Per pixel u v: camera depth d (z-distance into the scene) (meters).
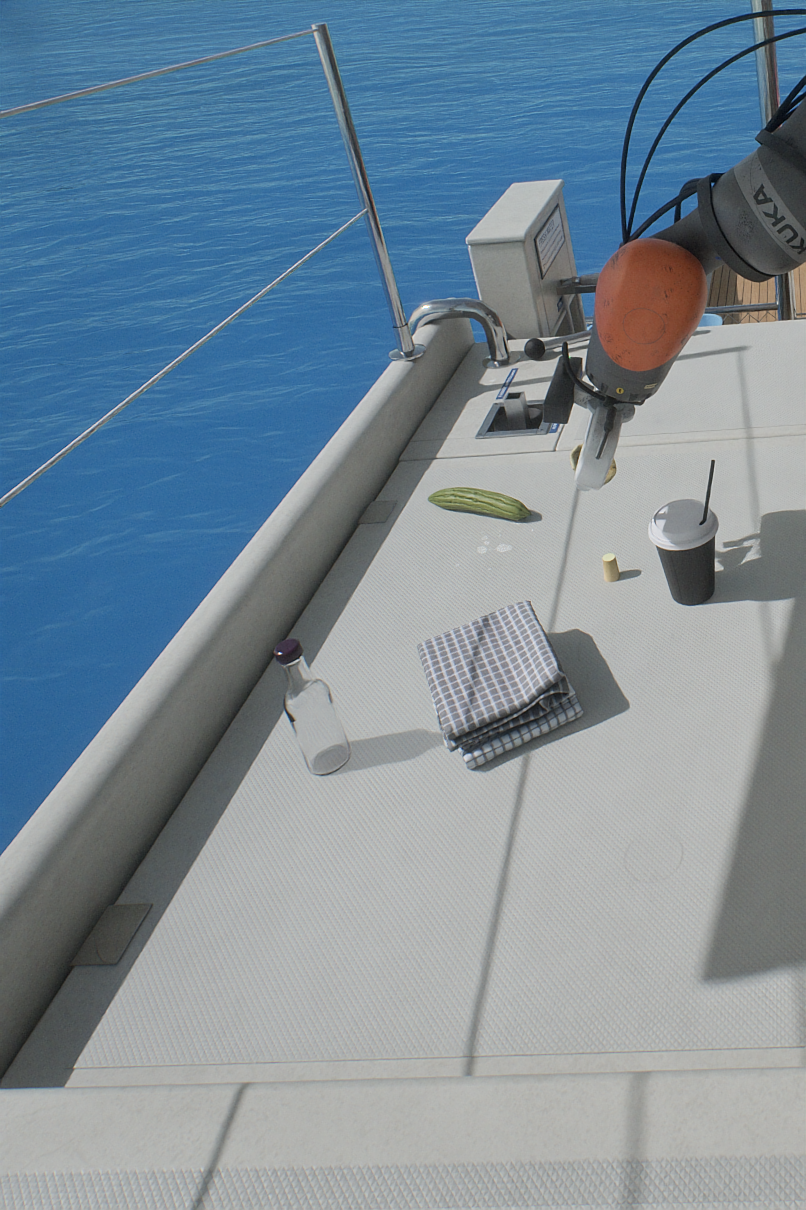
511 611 1.224
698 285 1.121
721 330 2.101
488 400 1.907
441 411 1.884
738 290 6.817
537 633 1.177
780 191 1.053
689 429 1.733
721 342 2.046
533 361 2.049
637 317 1.118
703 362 1.969
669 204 1.152
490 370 2.028
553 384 1.219
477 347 2.139
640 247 1.112
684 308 1.118
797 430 1.700
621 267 1.108
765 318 6.347
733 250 1.107
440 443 1.772
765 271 1.119
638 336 1.132
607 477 1.291
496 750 1.096
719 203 1.089
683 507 1.303
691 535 1.252
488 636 1.191
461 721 1.082
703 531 1.261
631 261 1.103
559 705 1.142
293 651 1.047
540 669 1.124
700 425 1.743
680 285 1.107
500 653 1.162
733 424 1.735
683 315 1.123
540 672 1.120
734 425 1.732
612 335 1.142
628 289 1.106
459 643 1.182
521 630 1.190
